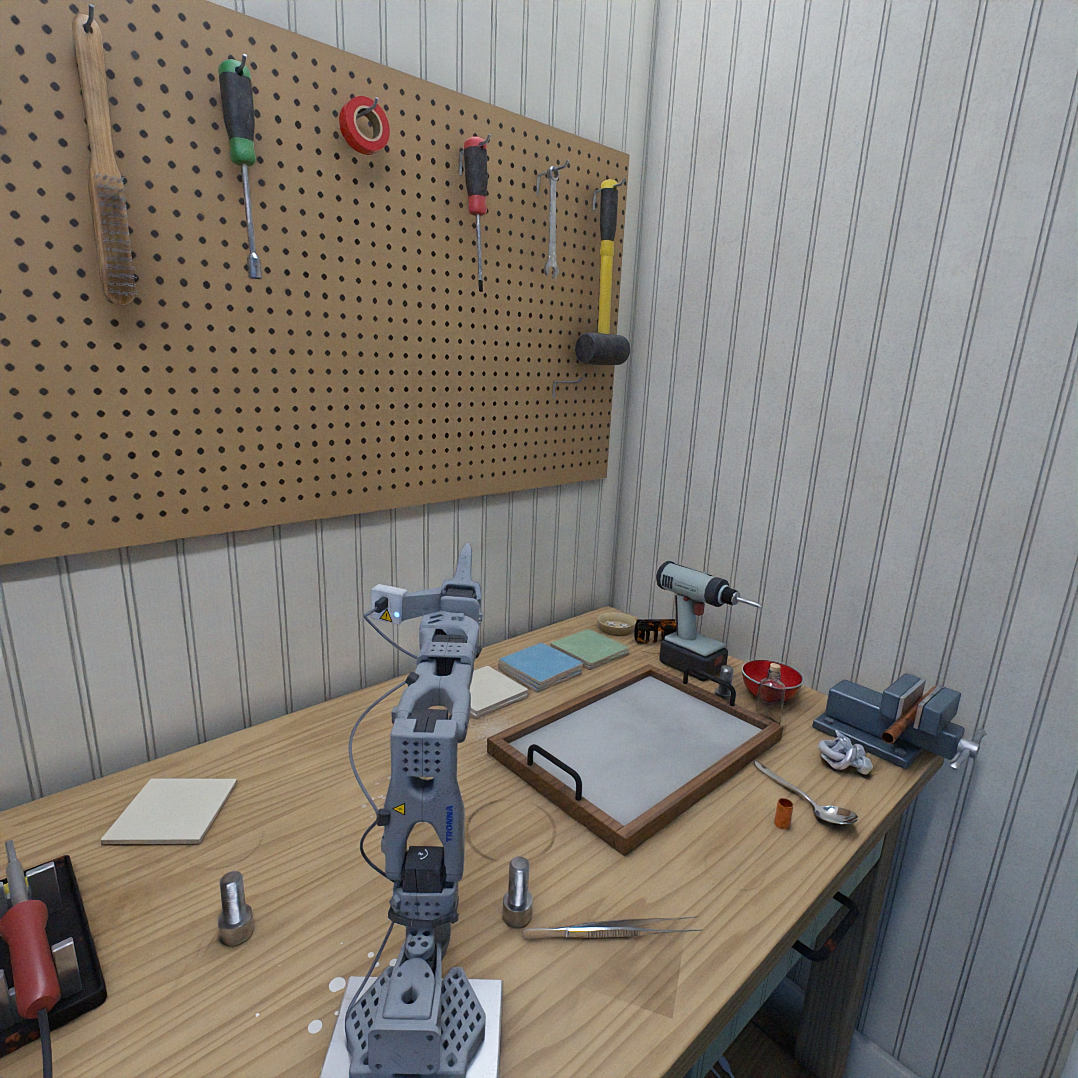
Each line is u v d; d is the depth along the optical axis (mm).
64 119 669
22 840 724
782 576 1204
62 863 685
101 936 613
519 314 1126
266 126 796
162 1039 525
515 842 752
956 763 861
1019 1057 1029
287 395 887
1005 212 879
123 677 847
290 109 810
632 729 969
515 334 1130
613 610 1451
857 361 1049
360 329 937
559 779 848
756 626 1260
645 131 1259
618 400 1384
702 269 1229
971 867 1038
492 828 773
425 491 1077
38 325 692
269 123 797
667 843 761
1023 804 971
